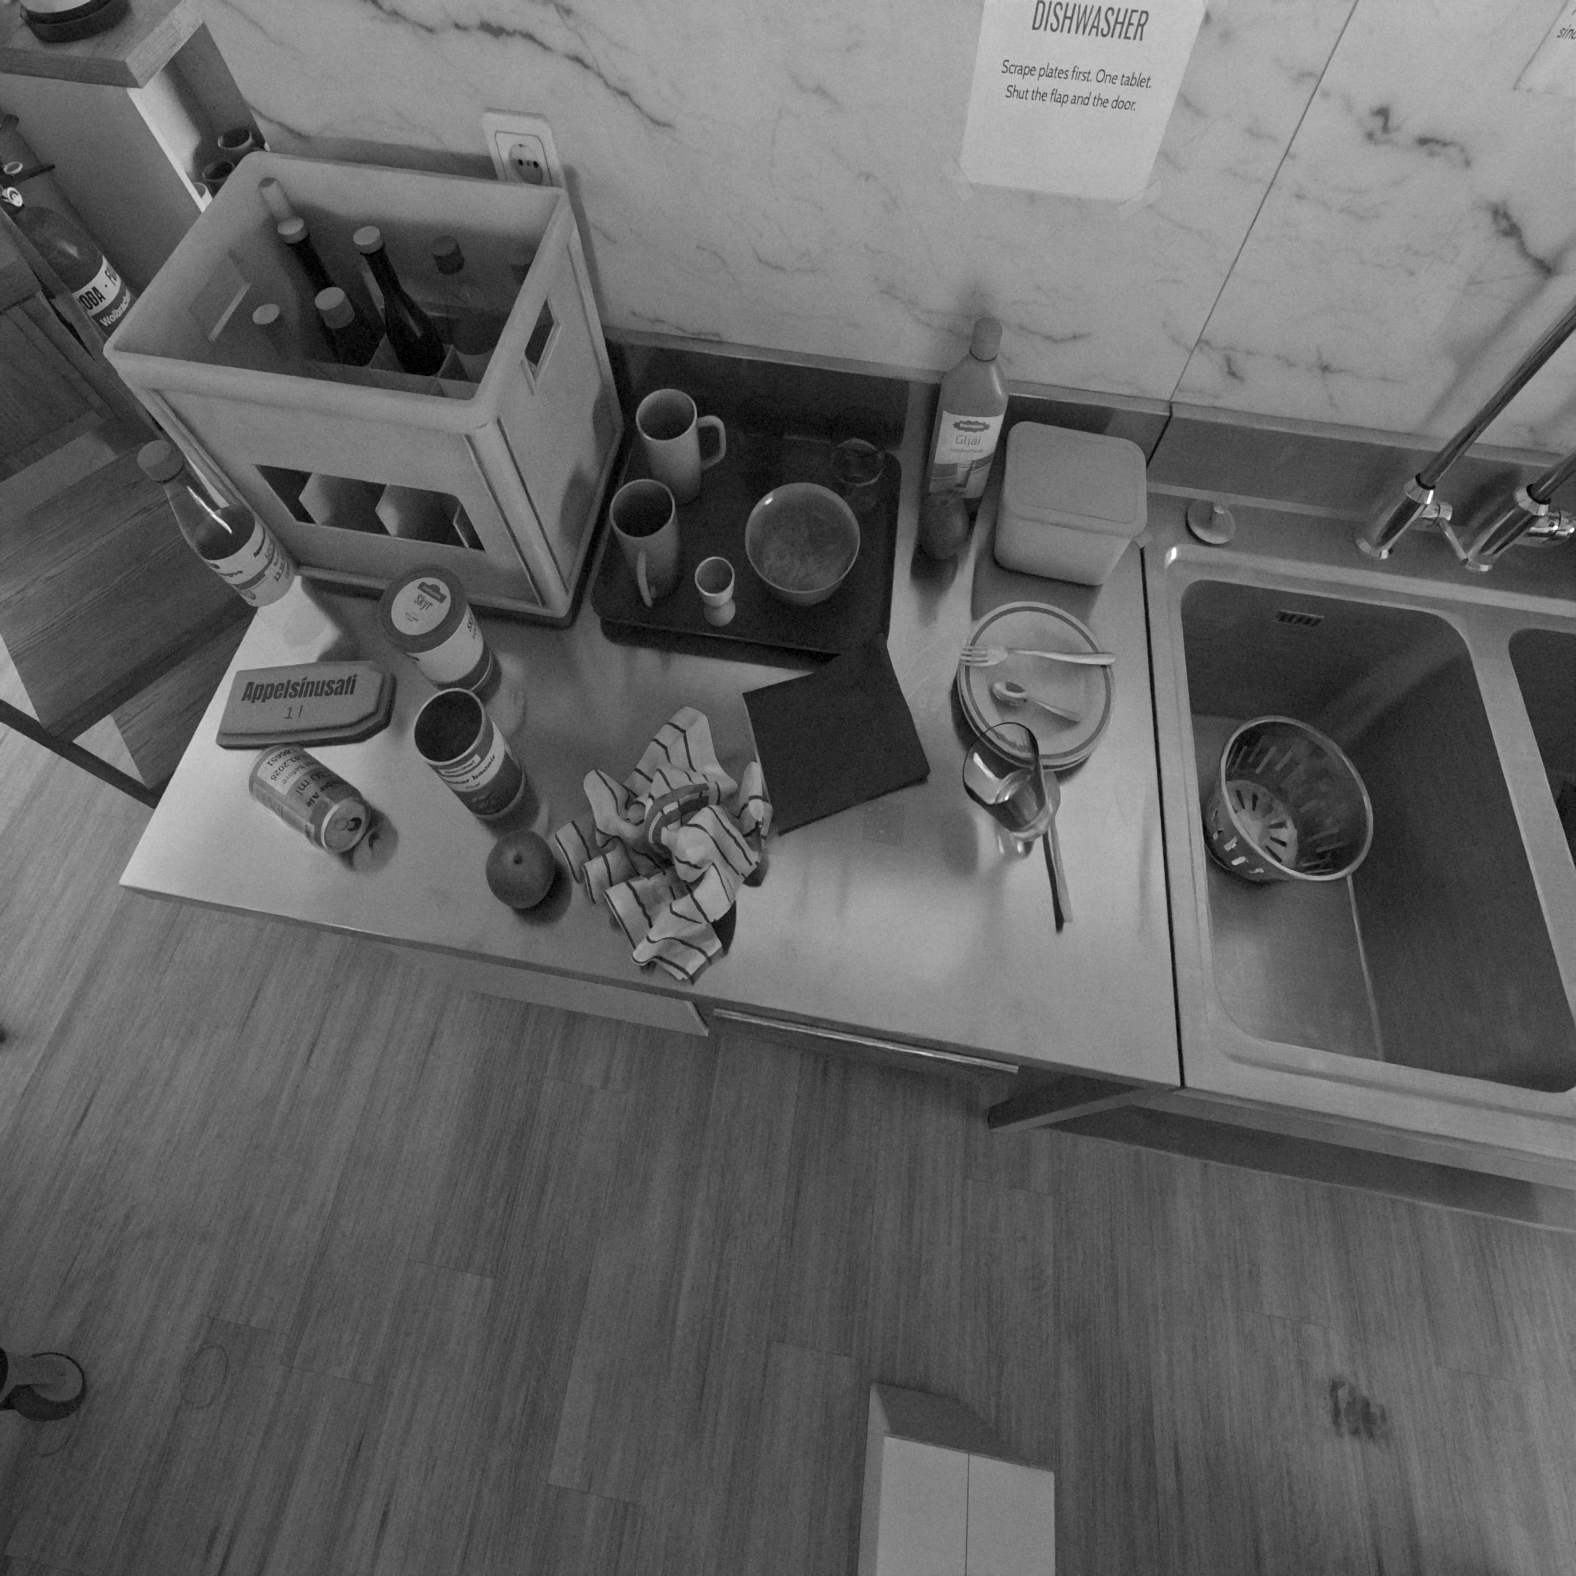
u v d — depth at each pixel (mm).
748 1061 1504
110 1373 1288
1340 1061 700
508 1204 1397
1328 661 1007
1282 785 1095
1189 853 767
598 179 793
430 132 782
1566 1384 1305
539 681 840
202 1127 1444
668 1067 1497
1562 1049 725
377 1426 1263
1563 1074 716
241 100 1728
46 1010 1527
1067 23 627
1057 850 749
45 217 1381
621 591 886
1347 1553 1212
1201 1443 1266
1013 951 724
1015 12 627
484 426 645
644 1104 1469
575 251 784
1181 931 734
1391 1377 1306
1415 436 869
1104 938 730
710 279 862
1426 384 824
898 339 884
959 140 709
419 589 767
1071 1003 705
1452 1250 1385
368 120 783
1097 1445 1264
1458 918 859
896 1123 1461
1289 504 952
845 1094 1481
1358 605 921
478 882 745
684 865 692
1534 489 840
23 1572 1184
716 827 723
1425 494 850
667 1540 1208
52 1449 1246
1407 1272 1370
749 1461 1250
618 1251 1369
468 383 850
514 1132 1446
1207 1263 1372
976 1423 1139
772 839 767
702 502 943
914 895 745
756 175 764
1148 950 726
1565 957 742
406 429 667
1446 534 865
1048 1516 897
